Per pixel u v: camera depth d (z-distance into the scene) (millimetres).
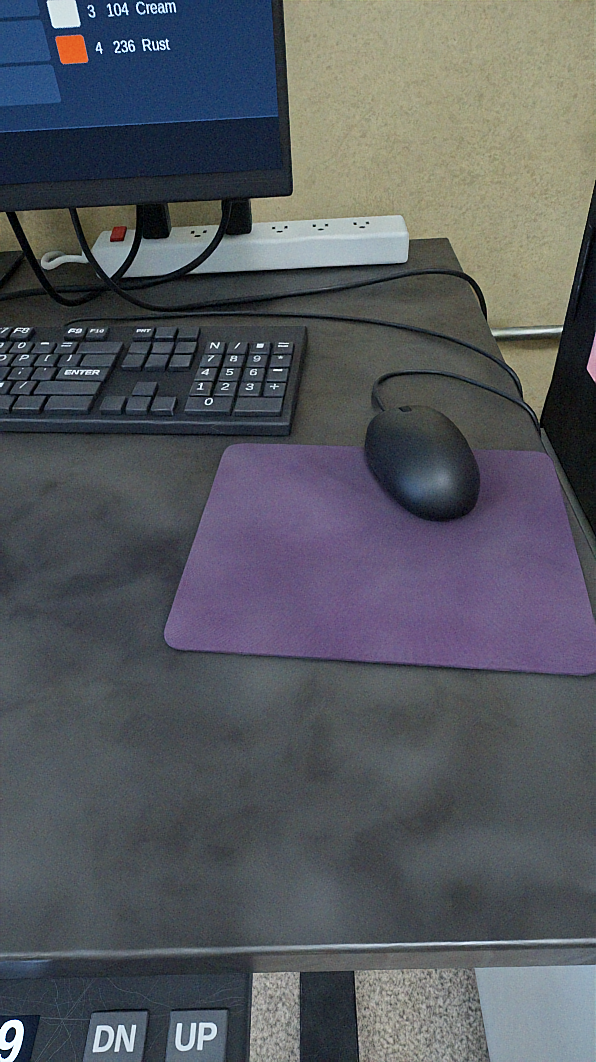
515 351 911
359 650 343
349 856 272
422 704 321
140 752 310
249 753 307
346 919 255
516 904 256
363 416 504
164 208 683
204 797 293
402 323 611
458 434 423
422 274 669
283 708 324
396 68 699
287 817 285
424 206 788
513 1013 697
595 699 319
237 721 320
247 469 458
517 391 519
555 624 349
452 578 376
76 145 469
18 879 272
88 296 672
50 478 467
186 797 293
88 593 385
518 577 374
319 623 357
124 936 255
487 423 489
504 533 400
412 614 358
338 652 342
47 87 447
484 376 537
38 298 691
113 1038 253
